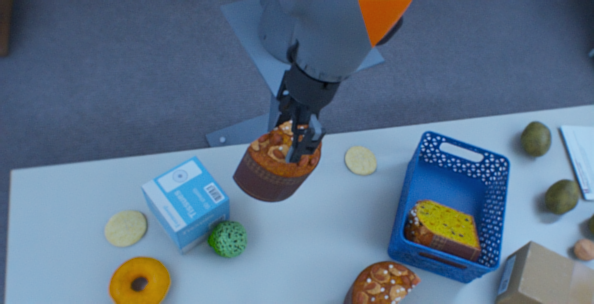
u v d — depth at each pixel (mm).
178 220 862
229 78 2087
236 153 1083
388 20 603
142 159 1034
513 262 1032
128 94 1957
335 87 704
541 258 986
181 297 917
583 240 1106
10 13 2017
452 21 2520
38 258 902
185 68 2068
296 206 1049
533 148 1188
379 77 2247
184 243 915
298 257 996
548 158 1243
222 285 941
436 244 940
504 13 2627
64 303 875
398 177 1132
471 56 2425
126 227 949
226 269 957
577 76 2500
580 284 974
